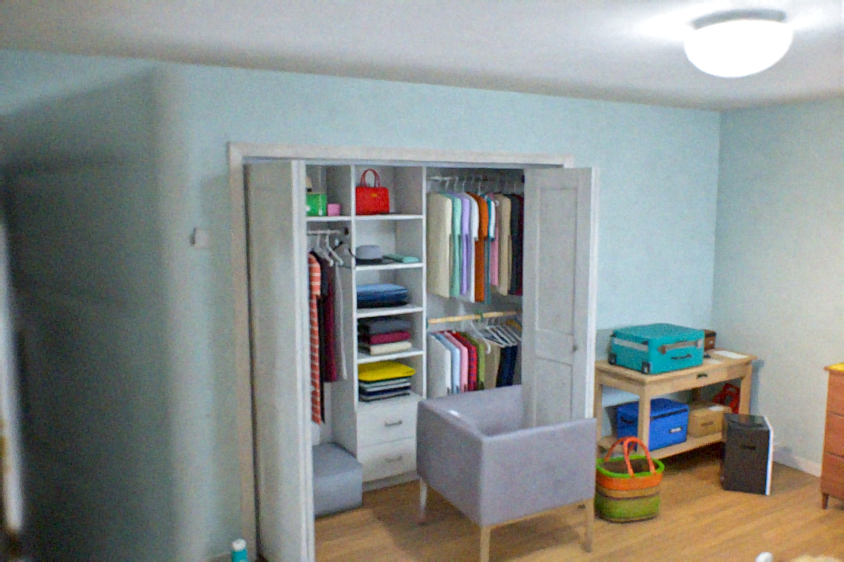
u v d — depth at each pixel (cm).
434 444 353.8
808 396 445.0
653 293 472.1
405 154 362.5
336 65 311.0
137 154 98.6
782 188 451.8
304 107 333.0
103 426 119.4
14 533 160.5
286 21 231.1
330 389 441.7
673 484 431.7
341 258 413.3
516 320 473.0
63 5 208.7
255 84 319.8
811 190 434.9
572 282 394.5
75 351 122.7
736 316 487.9
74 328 122.0
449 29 243.5
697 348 429.7
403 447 428.0
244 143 318.4
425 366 432.3
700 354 431.9
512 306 485.5
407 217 414.8
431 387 438.4
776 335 462.1
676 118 465.8
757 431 412.0
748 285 478.1
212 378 324.0
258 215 320.1
